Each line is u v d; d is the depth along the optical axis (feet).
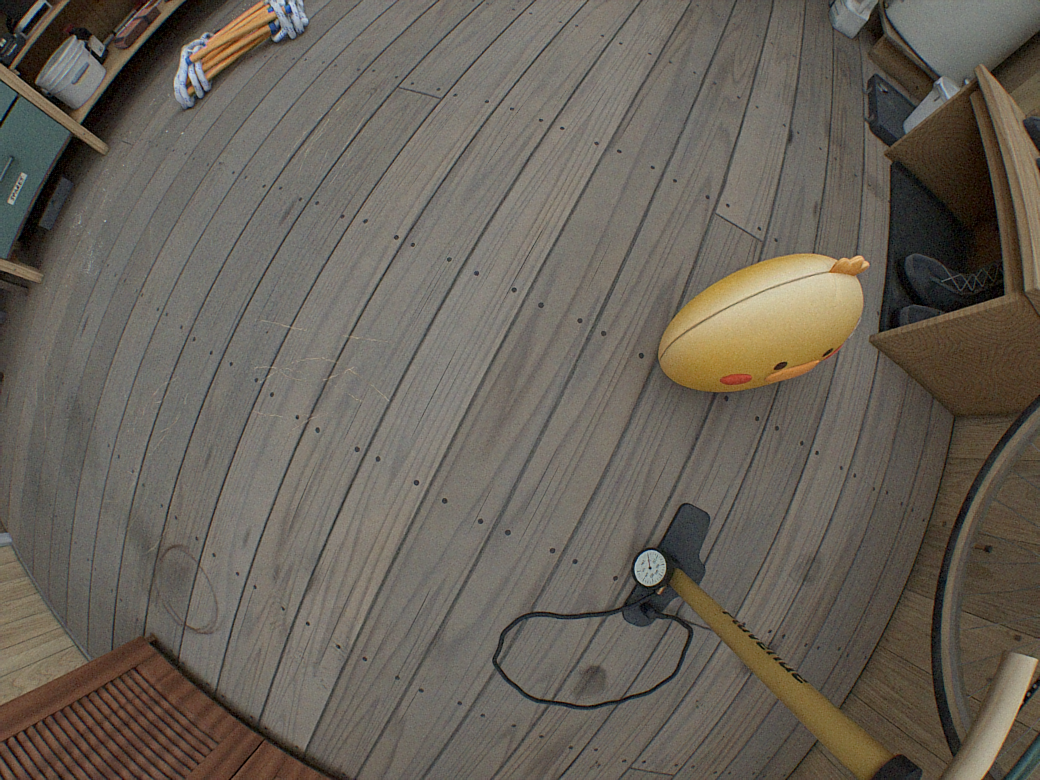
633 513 2.192
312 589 2.103
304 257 2.377
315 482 2.194
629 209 2.431
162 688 1.574
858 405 2.282
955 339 1.646
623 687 2.038
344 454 2.219
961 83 2.088
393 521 2.173
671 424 2.259
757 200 2.467
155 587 2.046
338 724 1.960
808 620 2.082
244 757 1.513
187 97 2.430
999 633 1.044
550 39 2.652
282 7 2.345
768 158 2.525
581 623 2.102
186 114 2.594
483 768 1.935
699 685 2.032
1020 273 1.068
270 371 2.277
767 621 2.089
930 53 2.091
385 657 2.052
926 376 2.164
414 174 2.455
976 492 1.186
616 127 2.523
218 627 2.031
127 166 2.531
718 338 1.465
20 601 1.576
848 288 1.283
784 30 2.800
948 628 0.991
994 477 1.109
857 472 2.220
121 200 2.476
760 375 1.591
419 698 2.014
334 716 1.969
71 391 2.231
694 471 2.224
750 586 2.129
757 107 2.598
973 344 1.545
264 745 1.717
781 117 2.595
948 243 2.484
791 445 2.244
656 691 2.030
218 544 2.119
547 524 2.182
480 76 2.582
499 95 2.553
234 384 2.265
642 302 2.351
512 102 2.544
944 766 0.791
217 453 2.203
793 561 2.144
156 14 2.132
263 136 2.522
